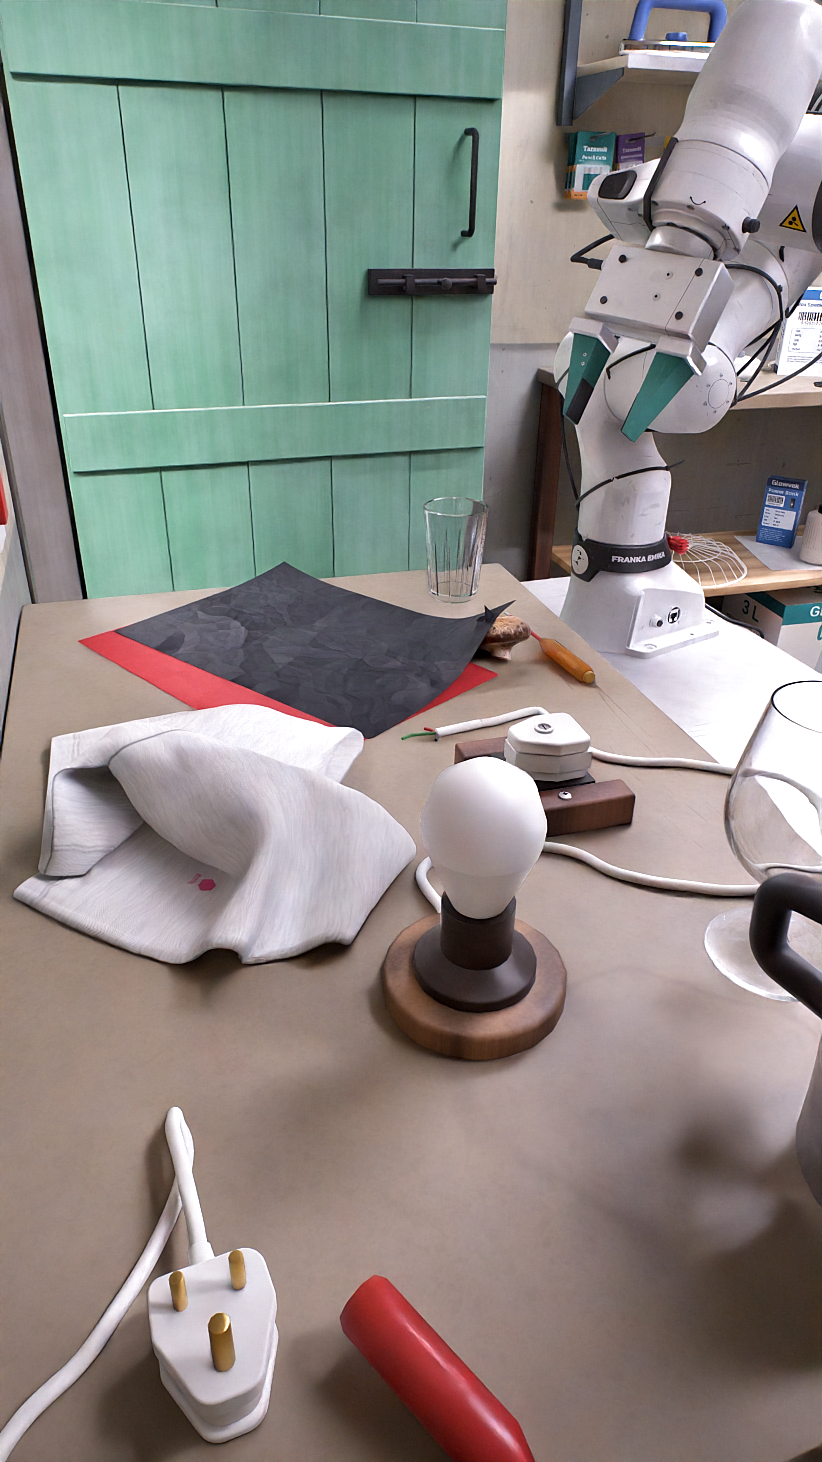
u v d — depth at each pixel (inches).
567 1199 14.64
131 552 72.34
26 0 55.12
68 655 31.29
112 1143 15.34
